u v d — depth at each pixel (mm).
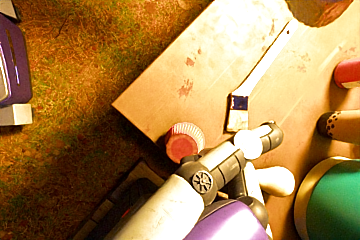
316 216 444
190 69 401
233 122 426
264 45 447
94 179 1178
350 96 538
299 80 484
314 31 484
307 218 463
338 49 511
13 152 1049
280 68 465
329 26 496
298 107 490
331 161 505
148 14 1188
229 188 186
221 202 152
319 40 491
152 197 153
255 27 436
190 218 137
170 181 159
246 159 180
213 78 418
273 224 498
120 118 1191
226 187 251
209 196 157
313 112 505
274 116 471
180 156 340
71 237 1113
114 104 365
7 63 805
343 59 519
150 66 378
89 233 1087
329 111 521
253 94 449
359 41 526
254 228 137
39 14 1034
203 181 153
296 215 499
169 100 394
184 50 395
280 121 477
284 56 465
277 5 448
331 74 512
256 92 451
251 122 454
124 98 369
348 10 505
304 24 474
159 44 1220
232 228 133
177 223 132
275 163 484
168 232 127
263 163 473
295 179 506
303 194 489
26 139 1061
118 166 1211
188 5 1253
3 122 885
